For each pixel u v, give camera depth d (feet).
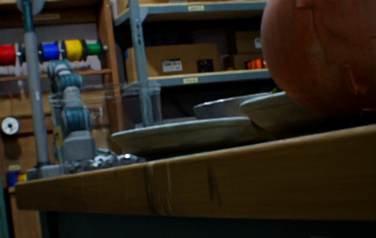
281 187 0.839
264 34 0.966
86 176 1.596
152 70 13.639
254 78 13.294
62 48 13.207
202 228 1.272
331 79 0.896
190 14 13.817
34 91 10.193
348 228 0.875
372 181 0.682
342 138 0.722
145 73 12.520
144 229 1.548
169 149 1.617
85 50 13.200
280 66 0.938
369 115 0.931
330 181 0.747
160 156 1.656
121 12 13.793
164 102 14.297
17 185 2.399
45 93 13.356
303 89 0.931
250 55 14.477
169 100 14.339
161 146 1.609
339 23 0.869
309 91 0.928
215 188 1.001
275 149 0.844
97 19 13.793
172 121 13.645
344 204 0.727
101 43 13.247
